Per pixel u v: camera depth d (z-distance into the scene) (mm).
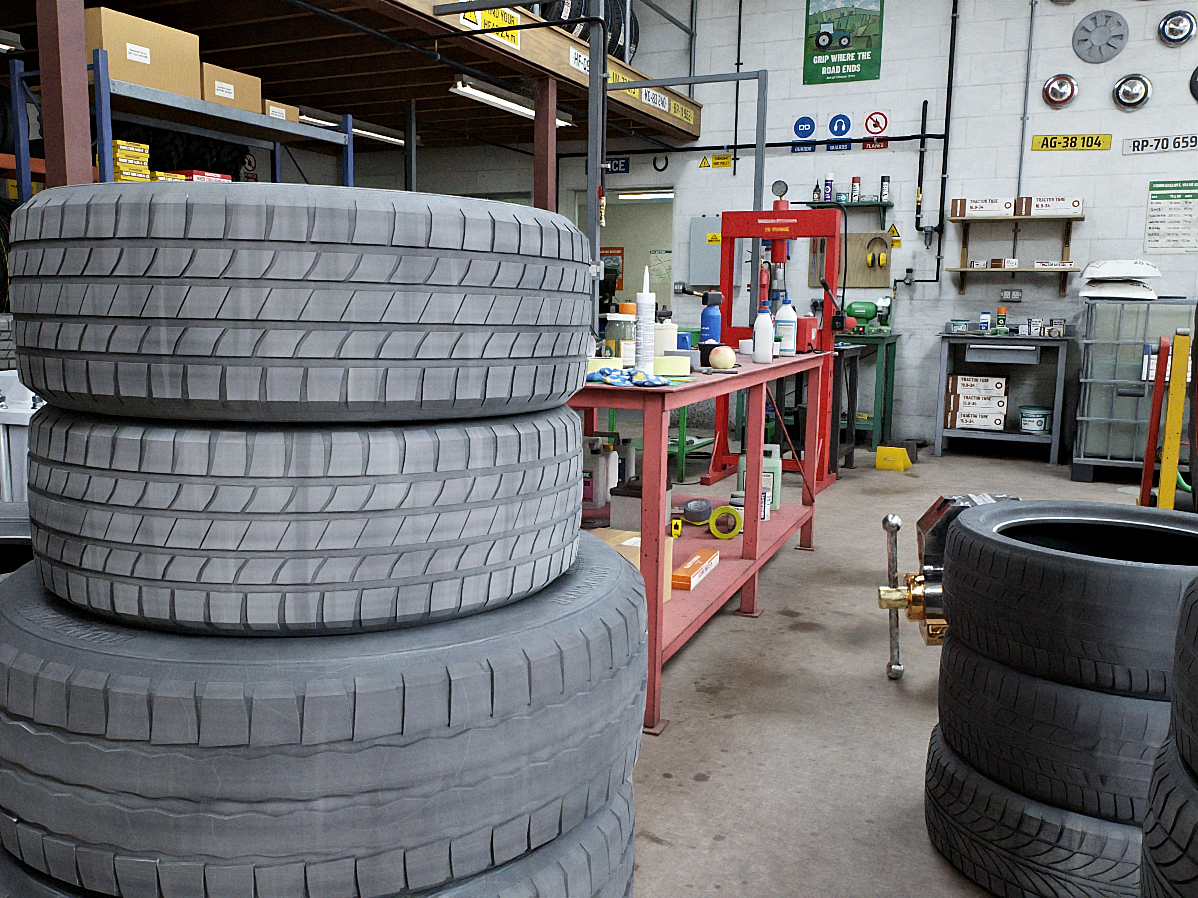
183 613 788
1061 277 7401
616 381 2520
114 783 752
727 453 6448
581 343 930
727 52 8278
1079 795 1754
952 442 7896
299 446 773
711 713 2716
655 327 3195
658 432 2487
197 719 740
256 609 784
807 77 8026
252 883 756
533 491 890
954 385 7375
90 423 810
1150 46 7015
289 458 774
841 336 7578
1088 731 1734
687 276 8660
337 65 6443
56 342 777
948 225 7716
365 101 7348
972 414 7342
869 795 2278
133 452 781
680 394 2580
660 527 2526
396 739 767
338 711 748
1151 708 1699
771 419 7893
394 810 769
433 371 779
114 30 3989
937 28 7581
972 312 7719
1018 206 7157
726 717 2692
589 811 902
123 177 4019
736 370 2981
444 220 772
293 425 784
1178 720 1127
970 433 7278
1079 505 2217
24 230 797
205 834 747
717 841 2073
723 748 2505
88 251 747
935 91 7640
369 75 6827
